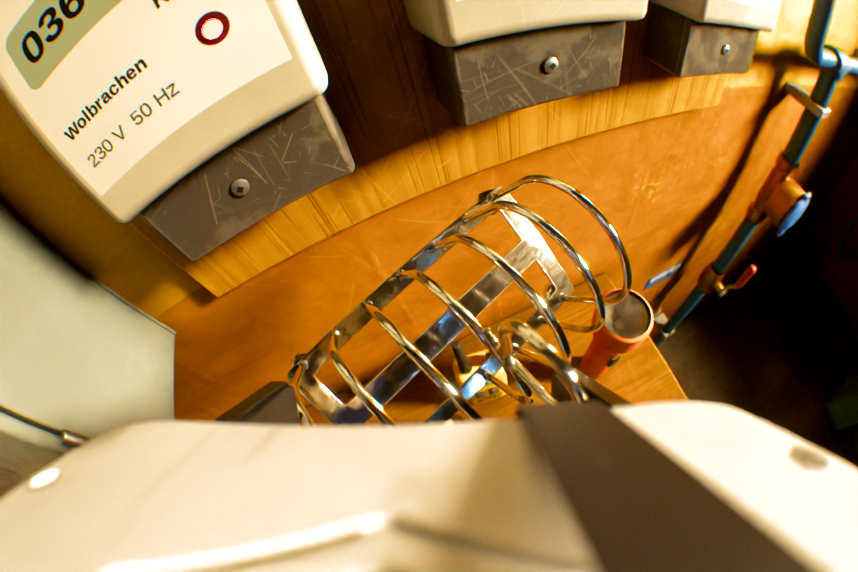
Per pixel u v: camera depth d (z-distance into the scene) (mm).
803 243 1179
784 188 370
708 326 1226
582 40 138
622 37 140
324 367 433
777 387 1038
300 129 132
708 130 318
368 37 139
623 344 306
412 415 479
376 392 168
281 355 371
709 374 1141
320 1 112
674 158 346
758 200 444
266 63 92
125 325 197
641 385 441
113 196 96
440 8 101
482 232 338
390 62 156
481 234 340
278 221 213
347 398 505
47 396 103
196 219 141
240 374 366
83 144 70
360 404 166
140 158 92
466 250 352
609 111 238
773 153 423
